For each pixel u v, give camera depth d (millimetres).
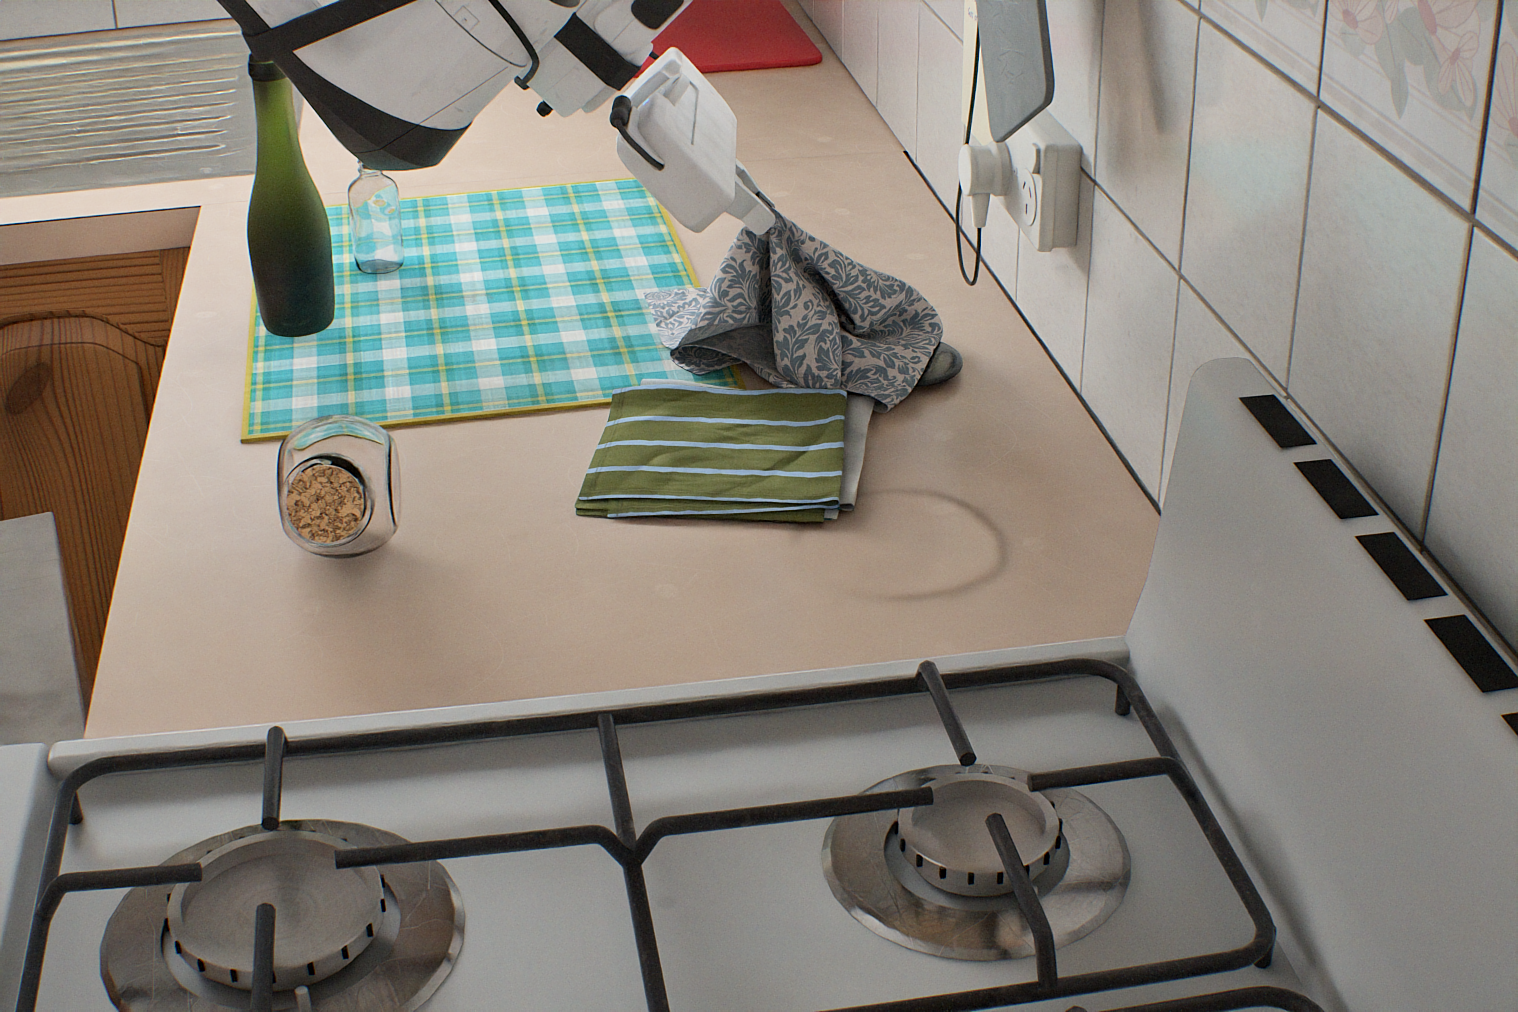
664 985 781
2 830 883
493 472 1249
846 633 1081
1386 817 751
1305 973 801
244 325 1457
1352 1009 763
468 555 1159
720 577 1134
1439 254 809
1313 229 933
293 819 910
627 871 843
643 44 1236
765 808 850
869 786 931
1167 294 1143
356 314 1463
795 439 1264
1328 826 799
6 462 1787
